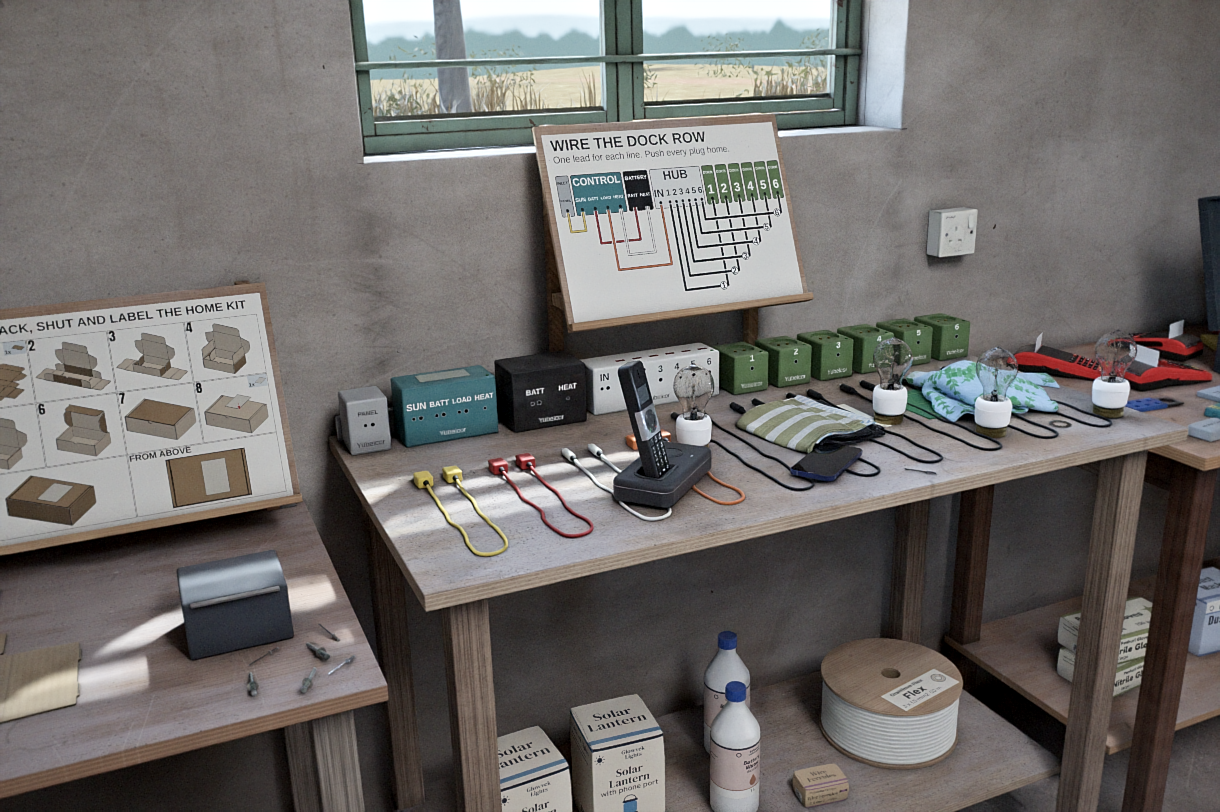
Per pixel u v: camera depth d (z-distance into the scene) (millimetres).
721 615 2160
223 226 1576
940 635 2435
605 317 1695
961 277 2167
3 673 1254
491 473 1548
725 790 1822
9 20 1399
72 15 1426
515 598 1956
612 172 1723
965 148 2082
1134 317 2399
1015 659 2297
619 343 1895
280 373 1668
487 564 1272
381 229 1670
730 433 1674
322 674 1239
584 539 1330
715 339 1973
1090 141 2205
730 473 1524
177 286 1573
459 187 1700
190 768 1791
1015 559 2464
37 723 1161
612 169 1724
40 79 1432
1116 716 2095
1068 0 2081
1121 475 1681
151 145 1507
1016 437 1632
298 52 1551
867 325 2024
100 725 1154
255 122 1554
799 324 2038
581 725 1797
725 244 1786
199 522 1658
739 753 1793
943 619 2425
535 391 1702
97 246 1516
